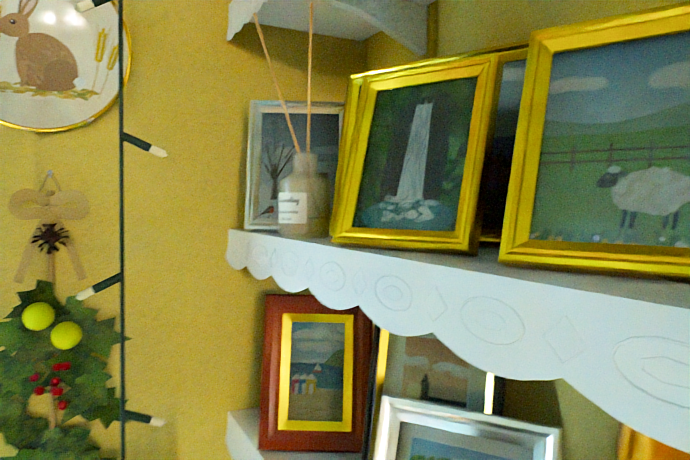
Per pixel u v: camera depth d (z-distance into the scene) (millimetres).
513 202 312
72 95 644
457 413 455
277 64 770
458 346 301
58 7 631
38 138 637
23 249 634
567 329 236
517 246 305
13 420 614
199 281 732
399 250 423
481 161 385
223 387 754
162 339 712
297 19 731
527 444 428
